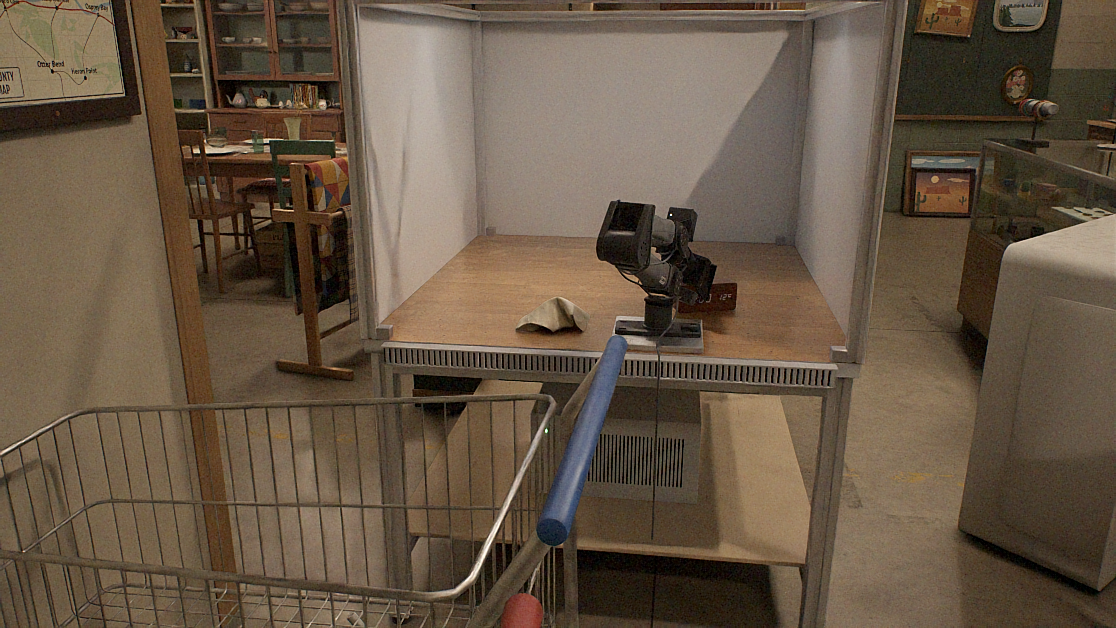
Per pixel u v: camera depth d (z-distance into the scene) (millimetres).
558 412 2177
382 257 1951
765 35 2588
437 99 2335
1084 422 2117
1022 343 2206
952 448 3017
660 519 2114
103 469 1506
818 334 1889
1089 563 2176
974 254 4093
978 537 2420
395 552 2036
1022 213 7246
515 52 2707
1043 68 6870
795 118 2639
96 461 1487
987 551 2398
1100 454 2102
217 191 7770
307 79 7462
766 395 2873
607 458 2179
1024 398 2225
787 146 2678
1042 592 2218
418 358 1818
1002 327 2239
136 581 1616
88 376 1457
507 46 2704
